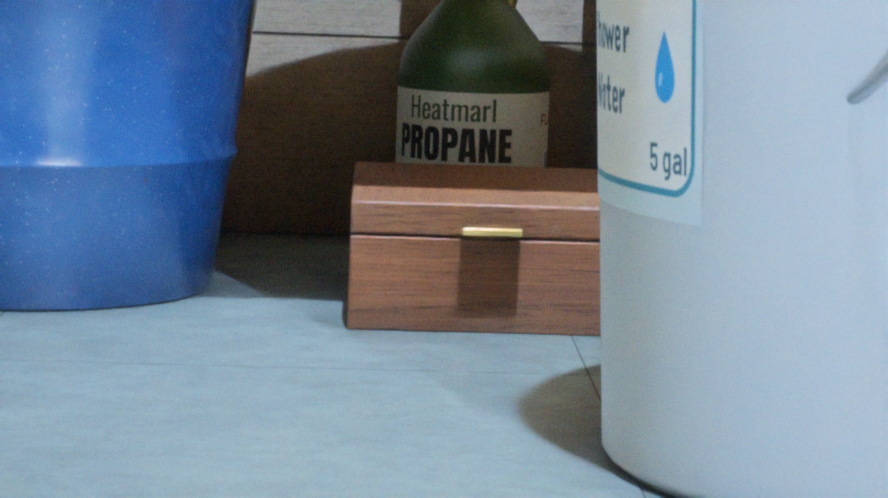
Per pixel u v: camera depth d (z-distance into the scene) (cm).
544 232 127.5
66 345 119.7
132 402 106.6
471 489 92.8
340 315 131.7
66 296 129.3
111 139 128.3
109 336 122.6
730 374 89.1
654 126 91.2
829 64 85.5
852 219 85.8
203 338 123.1
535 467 96.9
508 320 127.8
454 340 125.3
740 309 88.5
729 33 87.6
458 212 127.1
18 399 106.3
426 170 142.8
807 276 86.8
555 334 128.1
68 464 94.4
